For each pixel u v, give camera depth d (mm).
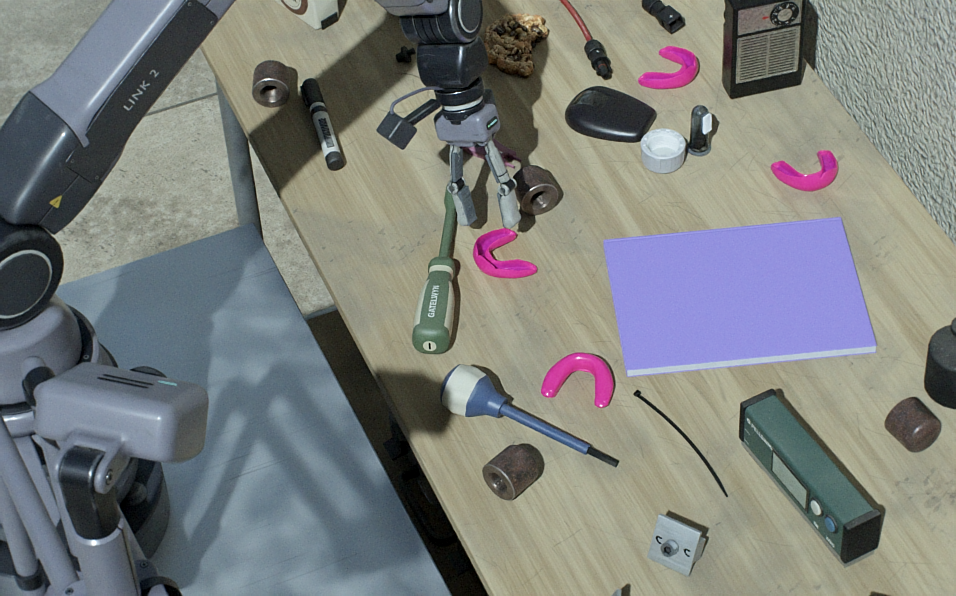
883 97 2426
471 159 2394
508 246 2305
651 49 2500
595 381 2162
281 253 3386
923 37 2299
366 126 2435
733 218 2318
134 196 3481
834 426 2128
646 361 2179
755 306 2221
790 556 2030
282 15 2566
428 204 2351
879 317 2218
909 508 2060
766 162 2372
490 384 2138
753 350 2183
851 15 2437
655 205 2336
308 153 2411
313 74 2496
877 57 2410
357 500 2201
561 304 2248
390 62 2504
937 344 2122
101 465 1419
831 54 2513
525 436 2136
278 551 2164
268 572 2148
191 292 2398
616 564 2032
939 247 2278
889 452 2105
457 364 2201
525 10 2553
